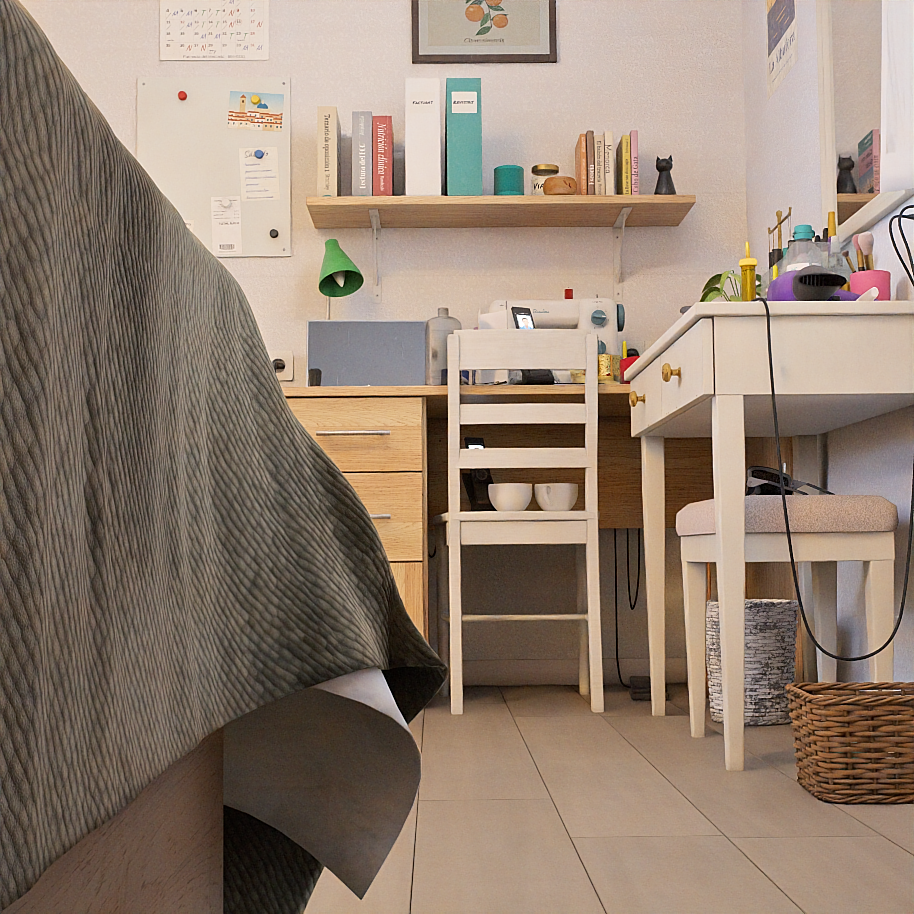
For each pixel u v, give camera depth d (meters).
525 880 1.502
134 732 0.700
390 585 1.117
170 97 3.814
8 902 0.483
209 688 0.900
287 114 3.816
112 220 0.677
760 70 3.654
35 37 0.535
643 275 3.812
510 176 3.612
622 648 3.742
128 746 0.678
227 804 1.164
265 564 1.011
